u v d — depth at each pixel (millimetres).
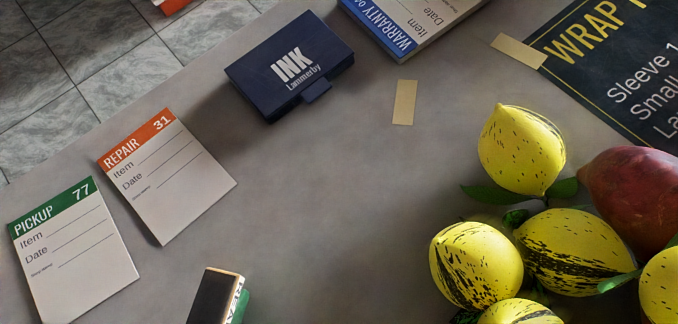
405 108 451
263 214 428
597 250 319
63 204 457
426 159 428
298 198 429
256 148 456
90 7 1842
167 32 1744
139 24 1777
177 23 1755
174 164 459
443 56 469
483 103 442
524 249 348
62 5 1865
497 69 455
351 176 431
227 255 417
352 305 386
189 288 410
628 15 458
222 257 417
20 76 1749
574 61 447
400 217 409
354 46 488
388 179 425
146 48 1727
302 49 473
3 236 454
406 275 390
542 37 461
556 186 364
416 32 471
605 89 431
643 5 460
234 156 456
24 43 1810
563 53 451
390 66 472
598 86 433
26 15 1866
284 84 459
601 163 348
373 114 454
